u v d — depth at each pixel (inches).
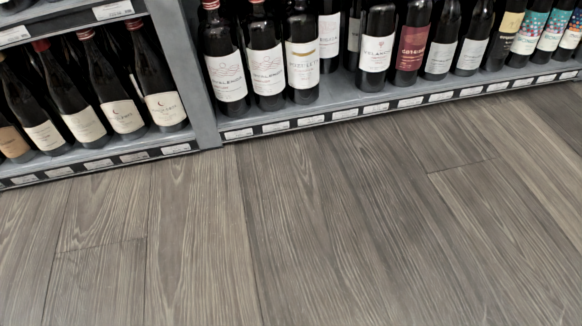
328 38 30.04
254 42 24.36
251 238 23.48
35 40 20.97
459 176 26.28
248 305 20.25
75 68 26.21
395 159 27.91
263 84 27.11
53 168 26.97
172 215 25.17
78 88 24.20
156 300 20.64
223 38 23.55
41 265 22.47
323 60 31.77
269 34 24.04
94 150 27.84
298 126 29.95
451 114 31.48
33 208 26.15
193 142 28.83
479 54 29.68
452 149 28.35
